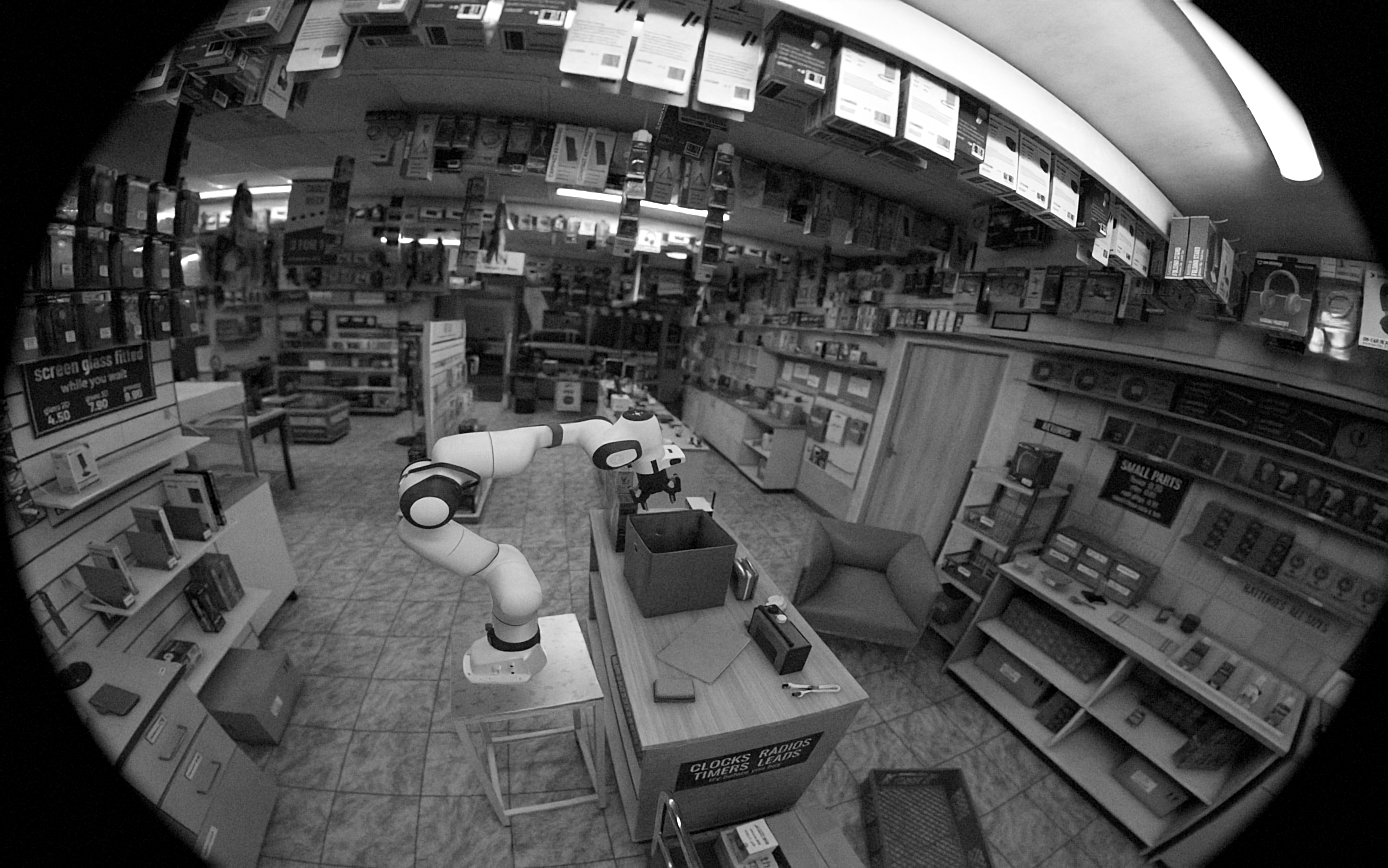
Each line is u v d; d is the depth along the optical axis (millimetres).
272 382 6177
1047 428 2145
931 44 359
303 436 4255
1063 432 2051
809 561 2059
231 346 5221
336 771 1067
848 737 1669
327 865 687
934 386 3075
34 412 460
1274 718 627
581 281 7483
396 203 2098
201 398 1254
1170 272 620
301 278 3781
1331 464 816
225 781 629
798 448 4609
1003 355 2497
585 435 985
